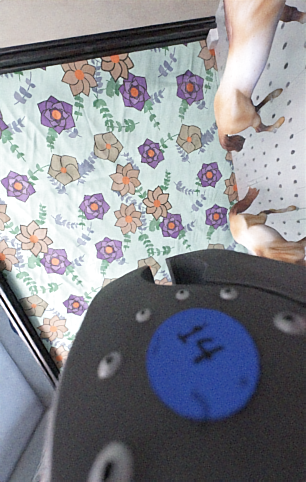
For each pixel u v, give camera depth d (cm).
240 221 24.1
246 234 23.2
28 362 122.7
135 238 35.5
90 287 35.9
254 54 15.5
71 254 33.8
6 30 41.0
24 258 32.3
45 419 125.0
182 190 35.4
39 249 32.5
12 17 40.8
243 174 34.2
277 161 26.0
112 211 33.6
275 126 23.3
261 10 13.6
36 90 27.5
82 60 27.8
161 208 35.3
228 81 17.7
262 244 21.4
